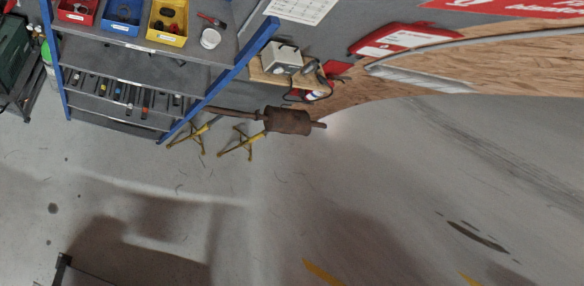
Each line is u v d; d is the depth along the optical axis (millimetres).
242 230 1352
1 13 1836
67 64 1280
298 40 1234
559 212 1611
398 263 1315
